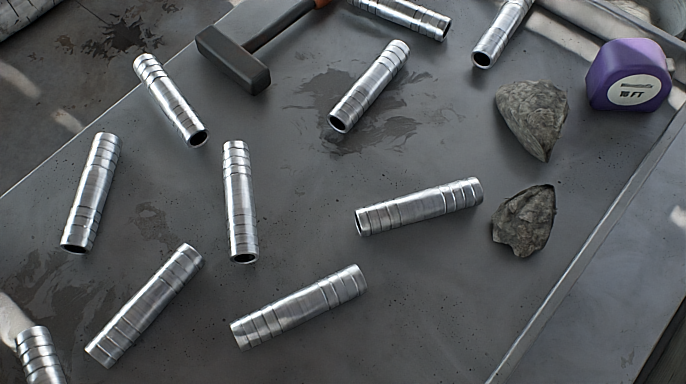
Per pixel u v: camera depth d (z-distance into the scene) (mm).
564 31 696
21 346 505
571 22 701
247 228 554
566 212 589
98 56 1733
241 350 513
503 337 532
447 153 621
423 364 522
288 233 580
